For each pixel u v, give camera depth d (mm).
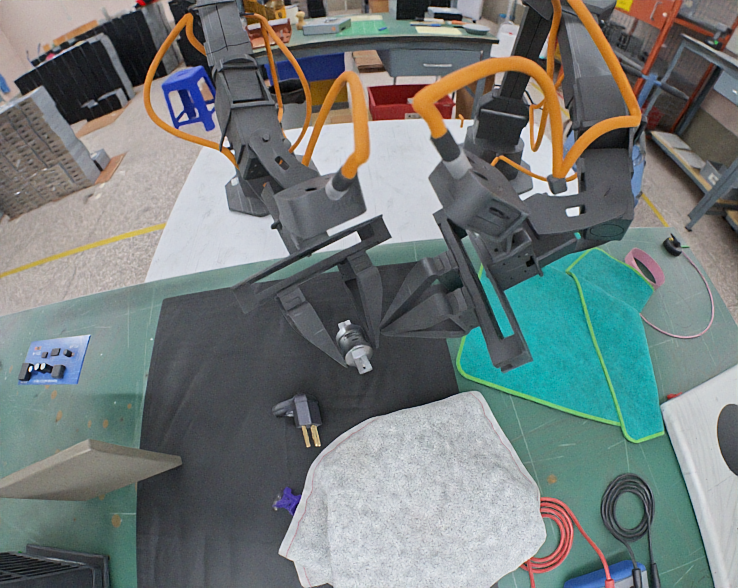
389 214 557
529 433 296
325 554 231
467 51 1056
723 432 249
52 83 2268
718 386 277
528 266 214
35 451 281
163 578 225
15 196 1679
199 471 284
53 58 2047
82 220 1674
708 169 1431
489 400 317
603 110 161
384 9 2606
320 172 629
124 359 349
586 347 338
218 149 267
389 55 1072
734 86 941
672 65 1276
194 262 521
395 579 203
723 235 1456
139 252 1463
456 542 215
